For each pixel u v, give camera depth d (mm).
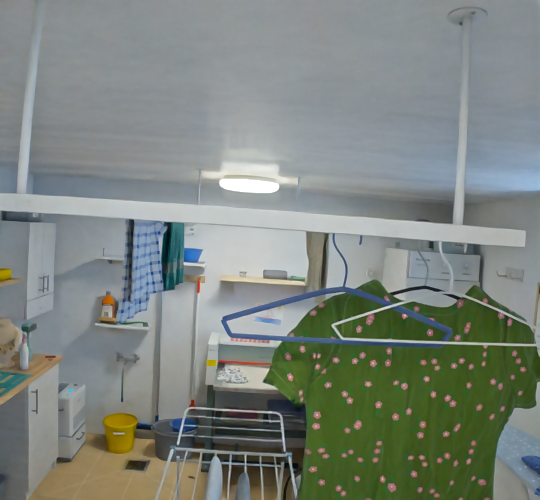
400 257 3563
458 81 892
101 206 593
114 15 699
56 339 3923
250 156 2134
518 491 2691
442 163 1892
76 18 712
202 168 2724
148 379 3969
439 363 859
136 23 728
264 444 4033
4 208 587
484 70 816
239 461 3553
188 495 3161
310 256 2296
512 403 890
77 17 708
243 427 4019
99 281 3922
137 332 3951
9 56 899
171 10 676
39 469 2969
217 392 3998
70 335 3927
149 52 862
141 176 3464
